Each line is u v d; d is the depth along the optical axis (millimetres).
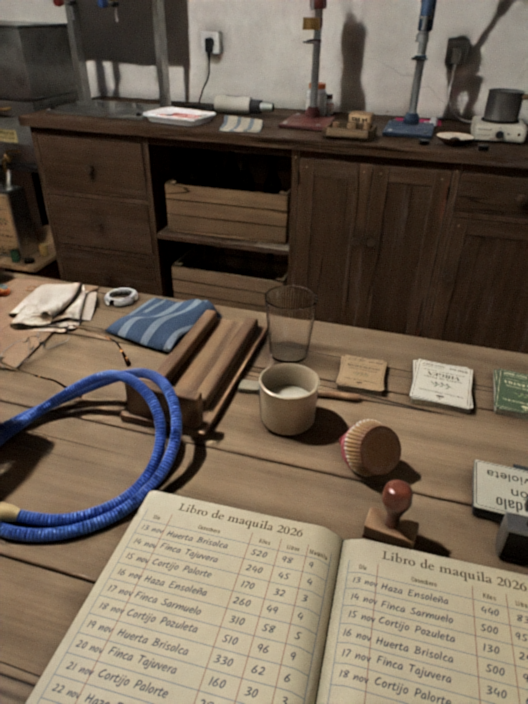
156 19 2091
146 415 704
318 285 2146
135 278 2373
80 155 2140
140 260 2316
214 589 495
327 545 540
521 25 2003
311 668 443
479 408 760
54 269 2970
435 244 1925
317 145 1840
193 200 2158
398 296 2074
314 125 1984
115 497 610
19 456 661
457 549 560
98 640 454
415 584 508
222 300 2356
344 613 486
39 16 2480
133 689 422
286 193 2057
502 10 1996
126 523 580
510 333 2024
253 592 493
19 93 2243
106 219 2259
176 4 2294
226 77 2387
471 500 616
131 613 474
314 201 1975
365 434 608
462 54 2061
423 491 626
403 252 1980
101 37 2450
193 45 2358
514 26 2010
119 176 2139
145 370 698
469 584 510
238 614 475
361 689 429
